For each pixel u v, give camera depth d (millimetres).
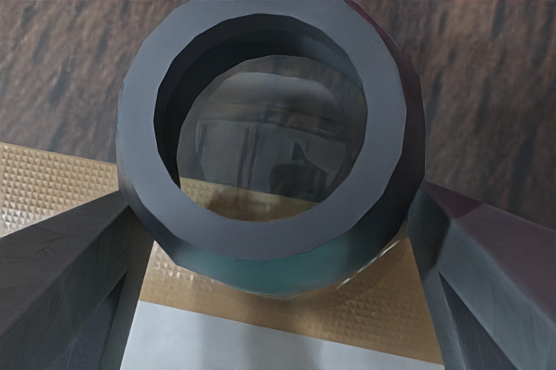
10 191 161
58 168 161
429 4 157
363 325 150
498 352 121
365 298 151
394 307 150
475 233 115
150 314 155
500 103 153
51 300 99
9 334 87
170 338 154
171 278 155
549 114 152
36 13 165
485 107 153
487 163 152
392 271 151
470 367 119
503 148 152
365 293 151
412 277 151
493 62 154
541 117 152
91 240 114
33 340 94
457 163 152
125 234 129
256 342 152
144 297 155
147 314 155
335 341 151
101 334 124
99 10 164
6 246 110
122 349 131
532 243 110
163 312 155
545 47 154
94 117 161
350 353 150
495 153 152
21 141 162
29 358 93
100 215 124
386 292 151
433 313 134
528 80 153
